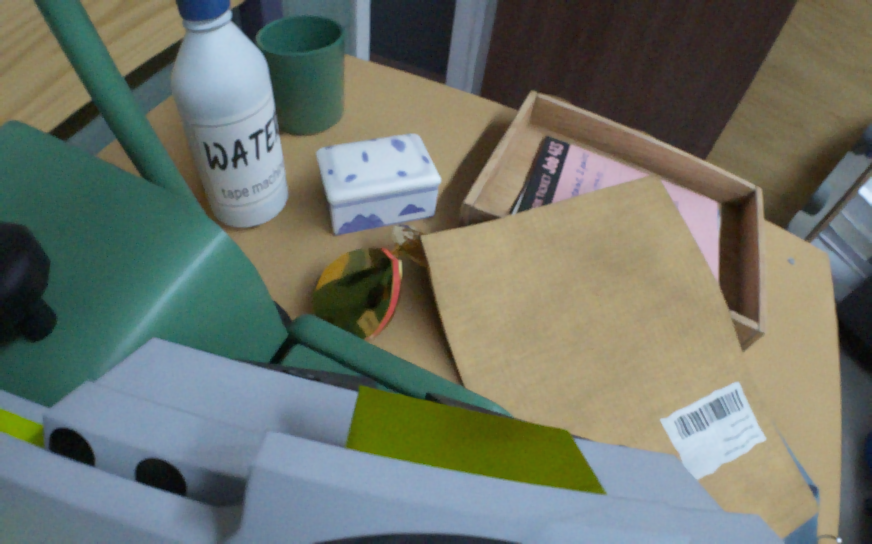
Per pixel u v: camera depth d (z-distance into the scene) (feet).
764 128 4.973
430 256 1.081
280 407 0.225
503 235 1.156
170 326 0.385
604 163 1.526
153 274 0.382
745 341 1.148
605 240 1.160
